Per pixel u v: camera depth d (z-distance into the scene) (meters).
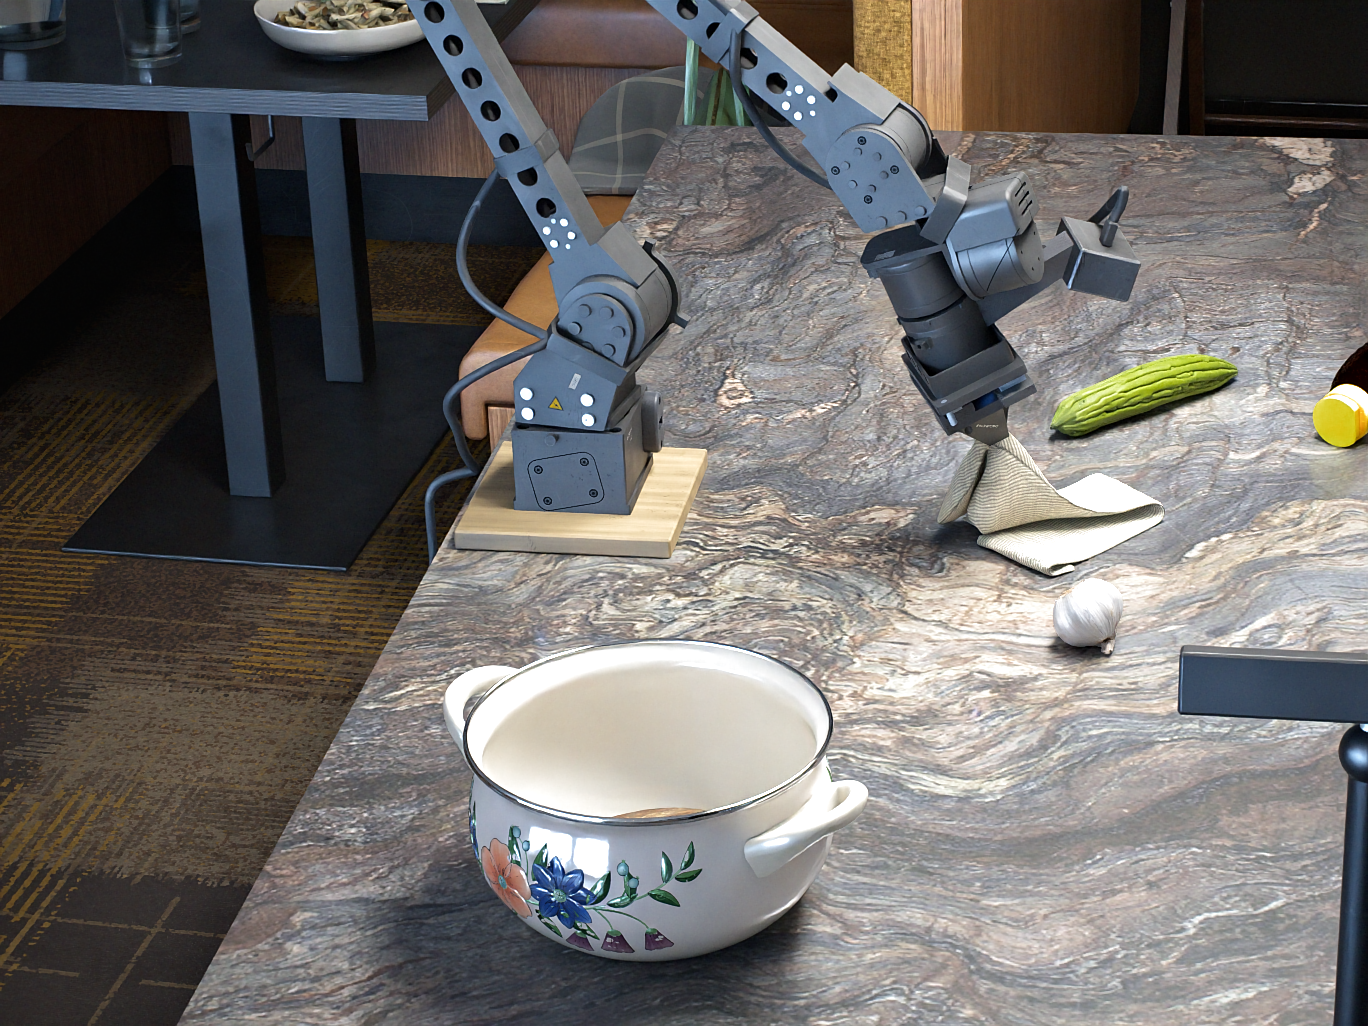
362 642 3.966
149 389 4.722
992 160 3.120
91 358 4.840
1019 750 2.079
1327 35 5.296
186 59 3.705
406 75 3.617
